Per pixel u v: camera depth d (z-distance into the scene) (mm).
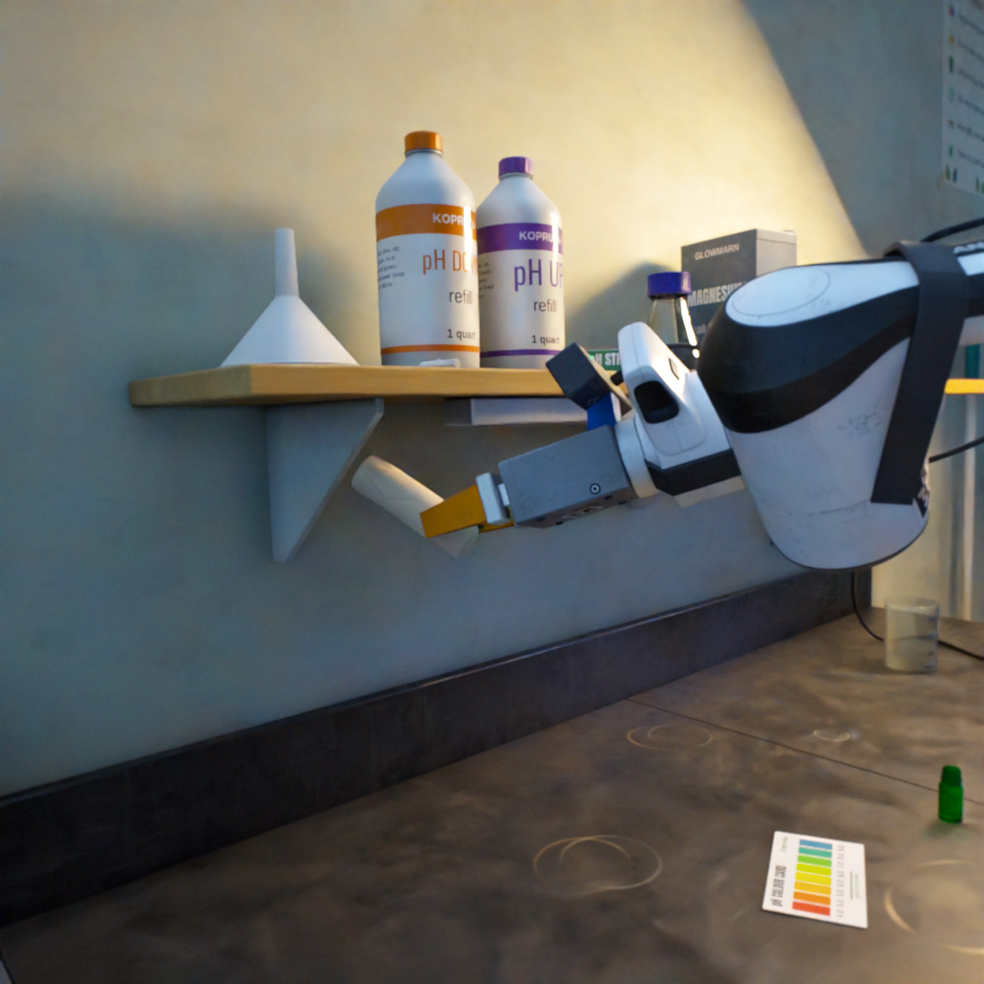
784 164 1396
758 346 412
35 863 671
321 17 823
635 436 574
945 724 1025
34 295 669
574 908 665
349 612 880
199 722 778
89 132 689
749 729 1029
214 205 762
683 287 988
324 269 840
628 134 1132
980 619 2117
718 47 1258
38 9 659
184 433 755
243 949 623
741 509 1361
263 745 800
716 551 1321
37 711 686
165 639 754
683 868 719
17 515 669
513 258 814
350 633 882
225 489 784
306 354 656
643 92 1149
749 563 1386
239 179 777
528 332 820
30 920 665
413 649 938
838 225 1527
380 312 765
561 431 1076
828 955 597
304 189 821
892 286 407
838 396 410
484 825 806
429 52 910
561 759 956
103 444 710
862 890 674
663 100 1178
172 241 739
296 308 683
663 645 1207
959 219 1898
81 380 696
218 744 770
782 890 678
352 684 887
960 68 1859
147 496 737
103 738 722
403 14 886
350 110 850
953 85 1838
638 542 1191
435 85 918
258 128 786
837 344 397
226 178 768
